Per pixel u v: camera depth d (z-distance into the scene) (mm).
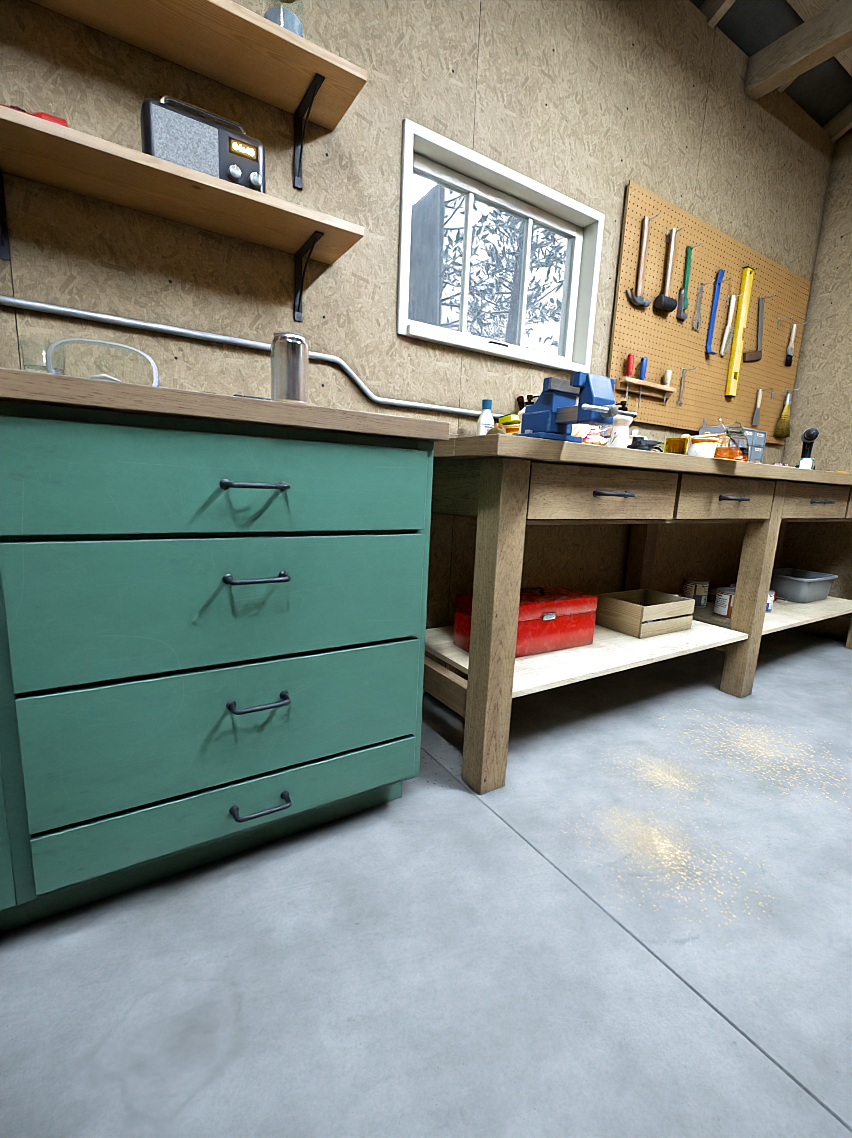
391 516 1012
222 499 837
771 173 2506
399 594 1054
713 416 2564
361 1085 667
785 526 3011
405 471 1011
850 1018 781
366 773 1089
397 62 1456
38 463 701
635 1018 767
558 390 1138
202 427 820
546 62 1717
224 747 912
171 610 825
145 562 793
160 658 829
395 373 1622
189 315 1291
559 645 1650
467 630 1589
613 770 1440
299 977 806
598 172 1921
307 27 1319
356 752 1067
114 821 835
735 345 2526
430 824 1180
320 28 1336
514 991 799
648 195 2049
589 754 1521
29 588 720
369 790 1126
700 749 1580
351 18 1371
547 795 1310
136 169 1032
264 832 1089
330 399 1524
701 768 1472
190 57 1165
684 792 1350
